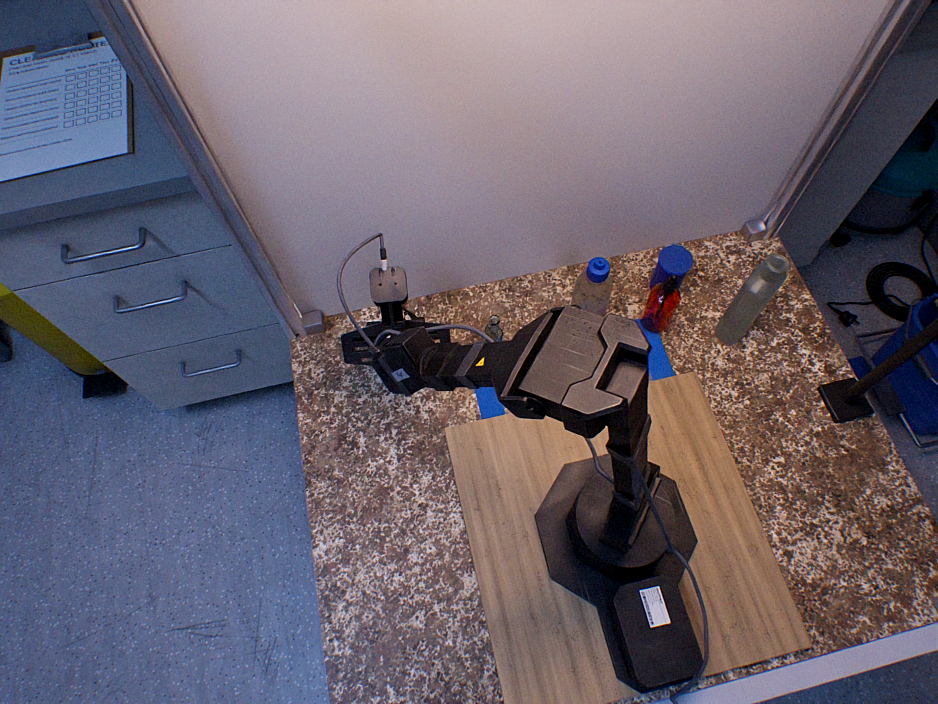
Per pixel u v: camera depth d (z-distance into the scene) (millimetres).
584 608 811
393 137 732
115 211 990
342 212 824
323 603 830
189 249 1107
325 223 835
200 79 611
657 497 793
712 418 926
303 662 1437
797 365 971
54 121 987
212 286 1213
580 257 1052
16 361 1814
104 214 990
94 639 1468
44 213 926
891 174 1648
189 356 1409
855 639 794
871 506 870
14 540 1578
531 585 826
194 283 1192
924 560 835
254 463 1657
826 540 850
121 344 1306
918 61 1128
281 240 845
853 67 791
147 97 582
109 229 1020
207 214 1045
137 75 561
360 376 981
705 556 837
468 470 899
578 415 474
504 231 941
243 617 1484
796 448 910
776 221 1035
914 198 1677
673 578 817
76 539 1576
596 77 722
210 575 1529
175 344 1354
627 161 864
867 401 928
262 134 686
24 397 1761
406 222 871
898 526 856
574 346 510
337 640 809
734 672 781
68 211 934
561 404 479
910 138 1651
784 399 946
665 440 912
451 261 977
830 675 778
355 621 819
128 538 1575
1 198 920
